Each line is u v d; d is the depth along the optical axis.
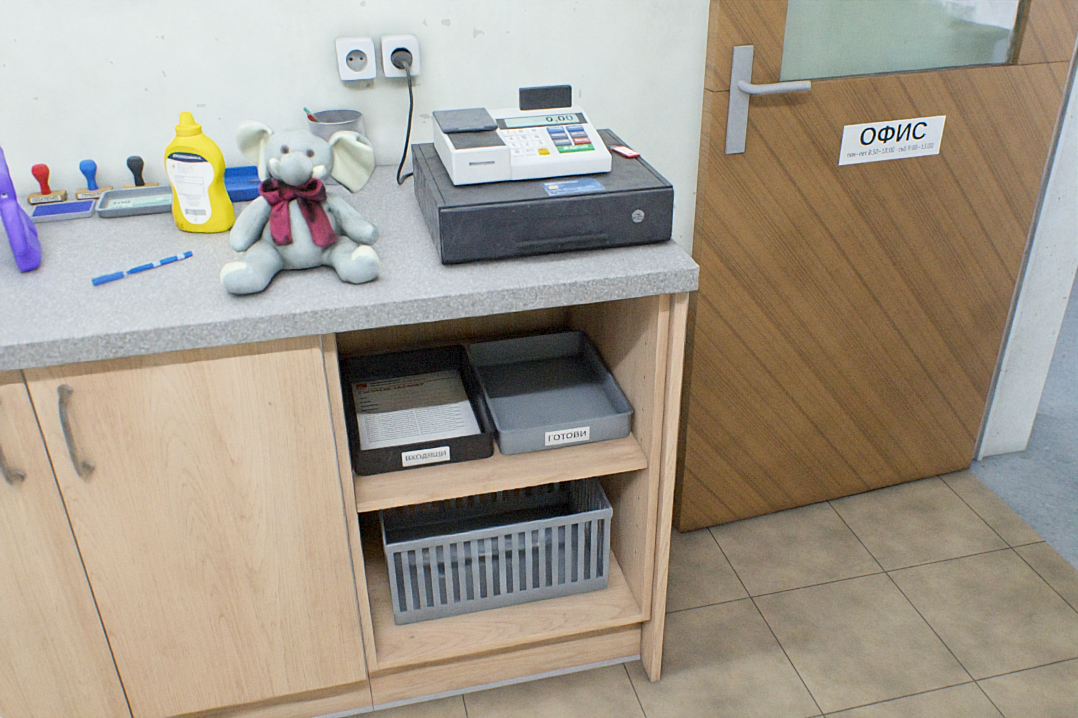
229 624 1.578
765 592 2.110
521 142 1.503
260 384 1.384
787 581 2.140
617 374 1.782
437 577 1.767
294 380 1.394
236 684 1.643
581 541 1.809
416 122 1.841
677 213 2.068
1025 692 1.855
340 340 1.999
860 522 2.317
